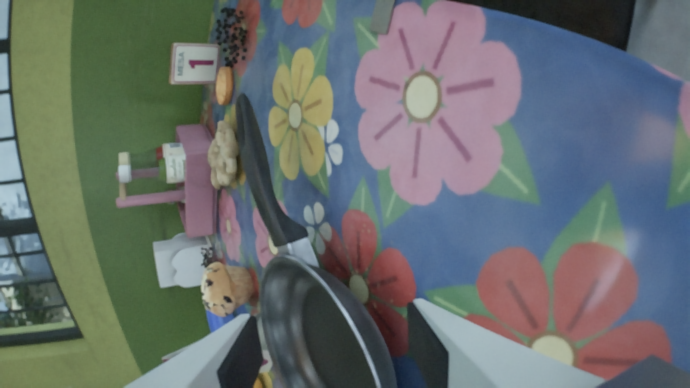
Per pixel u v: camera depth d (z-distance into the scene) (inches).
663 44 17.84
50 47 17.46
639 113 3.56
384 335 9.16
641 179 3.65
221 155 17.25
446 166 6.94
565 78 4.55
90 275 28.66
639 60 3.44
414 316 3.17
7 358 23.58
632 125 3.69
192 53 18.63
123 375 37.77
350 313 8.15
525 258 5.54
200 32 25.09
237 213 19.06
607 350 4.04
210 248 25.71
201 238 26.92
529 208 5.43
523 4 14.40
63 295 29.07
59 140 21.39
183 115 28.03
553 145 4.93
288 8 11.89
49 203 22.81
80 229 26.02
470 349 2.01
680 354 2.82
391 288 8.75
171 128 27.89
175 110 27.32
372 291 9.44
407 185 7.94
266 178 10.68
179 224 33.20
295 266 11.34
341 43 9.42
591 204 4.43
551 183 5.03
